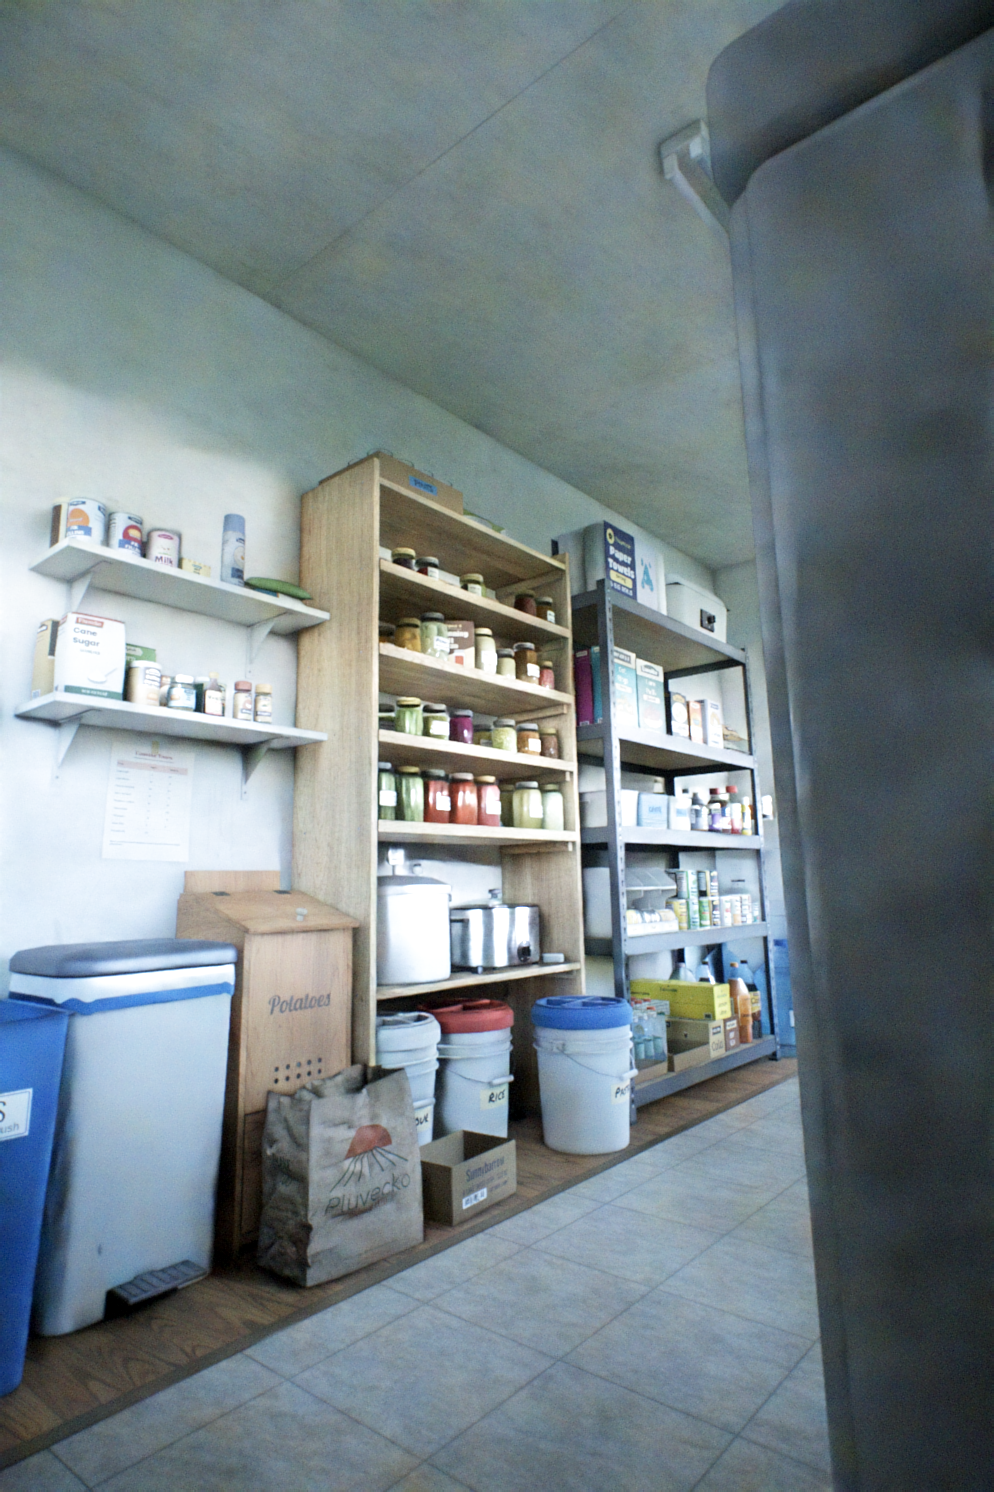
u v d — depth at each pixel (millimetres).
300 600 2324
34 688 1832
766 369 143
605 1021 2404
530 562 2948
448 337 2746
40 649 1839
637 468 3640
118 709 1813
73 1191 1487
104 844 1956
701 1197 2023
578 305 2608
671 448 3479
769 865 4039
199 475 2296
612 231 2315
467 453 3230
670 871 3565
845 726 126
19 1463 1128
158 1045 1631
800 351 139
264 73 1847
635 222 2285
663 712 3254
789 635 134
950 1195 109
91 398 2087
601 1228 1853
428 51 1807
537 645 3042
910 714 120
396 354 2828
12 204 2001
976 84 126
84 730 1961
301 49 1797
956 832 114
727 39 1795
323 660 2372
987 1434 104
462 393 3059
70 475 2019
